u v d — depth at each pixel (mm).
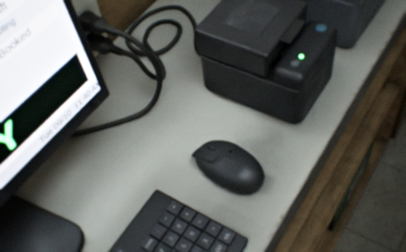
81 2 740
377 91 1145
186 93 798
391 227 1634
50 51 559
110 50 762
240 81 724
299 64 664
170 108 781
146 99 798
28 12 519
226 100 780
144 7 938
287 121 726
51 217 659
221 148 681
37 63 549
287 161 695
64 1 555
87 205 681
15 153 562
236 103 774
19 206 675
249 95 734
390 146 1840
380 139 1729
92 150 742
